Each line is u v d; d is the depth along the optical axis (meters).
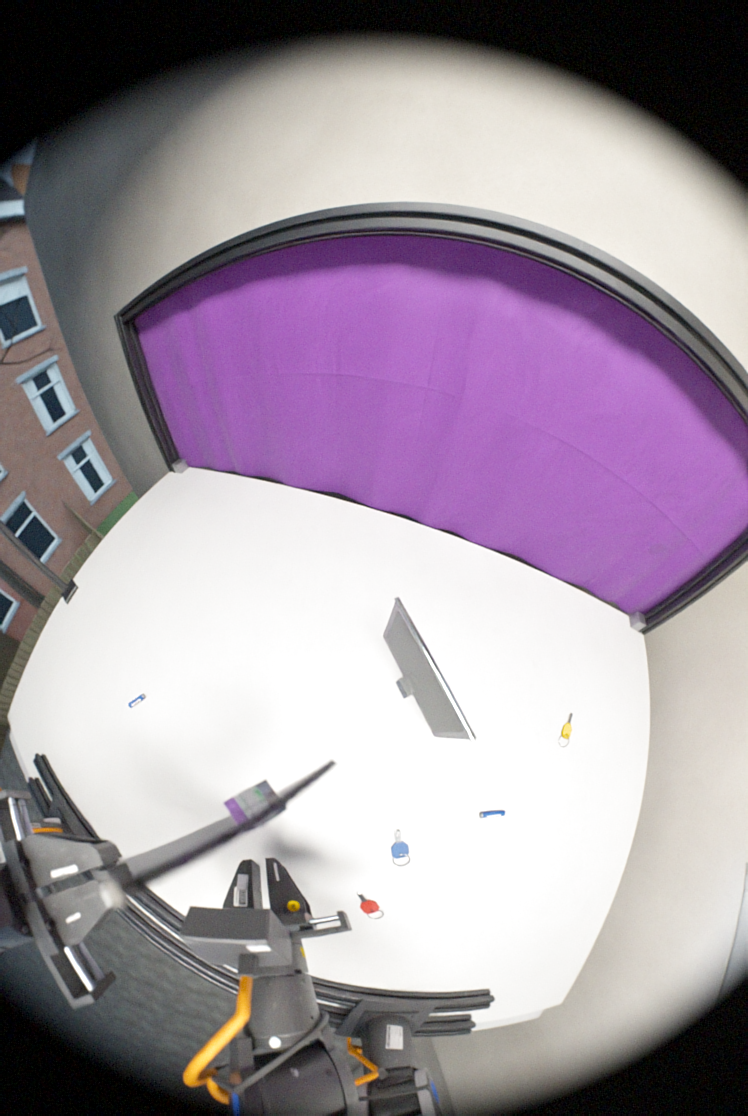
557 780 0.252
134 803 0.190
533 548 0.463
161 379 0.386
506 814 0.233
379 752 0.298
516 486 0.372
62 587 0.346
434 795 0.262
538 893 0.126
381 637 0.392
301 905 0.094
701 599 0.253
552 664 0.369
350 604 0.420
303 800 0.253
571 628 0.409
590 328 0.117
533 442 0.298
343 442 0.453
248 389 0.397
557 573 0.468
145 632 0.360
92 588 0.395
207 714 0.304
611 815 0.180
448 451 0.380
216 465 0.615
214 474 0.622
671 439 0.142
